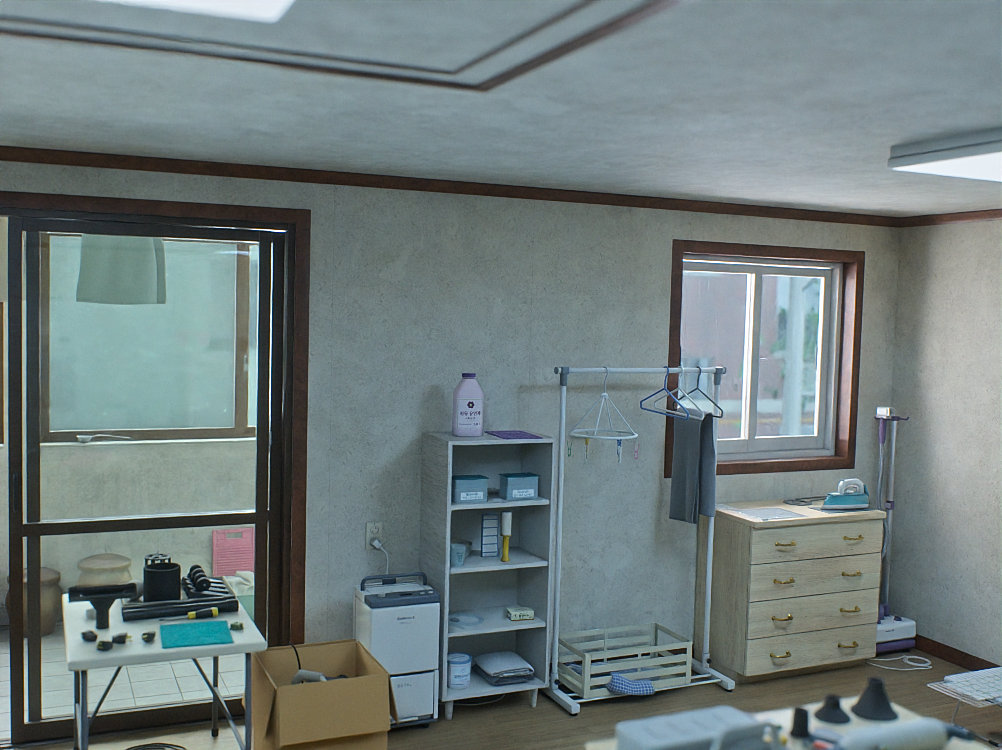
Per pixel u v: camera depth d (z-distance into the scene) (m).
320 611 4.441
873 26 1.935
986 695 4.255
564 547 4.906
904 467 5.590
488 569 4.399
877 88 2.458
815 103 2.655
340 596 4.473
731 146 3.377
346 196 4.364
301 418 4.343
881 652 5.349
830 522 4.990
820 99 2.604
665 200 4.950
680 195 4.828
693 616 5.237
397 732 4.255
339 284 4.377
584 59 2.262
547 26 1.983
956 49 2.079
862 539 5.025
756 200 4.944
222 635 3.494
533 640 4.644
